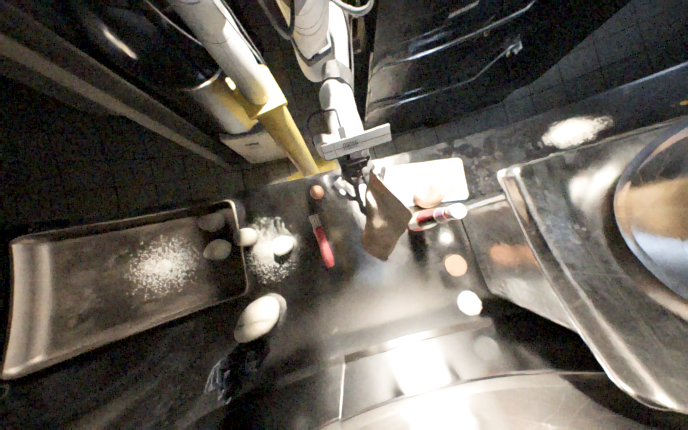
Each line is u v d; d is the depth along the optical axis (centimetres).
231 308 46.5
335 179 51.7
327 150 25.0
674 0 162.7
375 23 73.6
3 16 70.6
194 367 44.9
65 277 47.4
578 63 159.0
